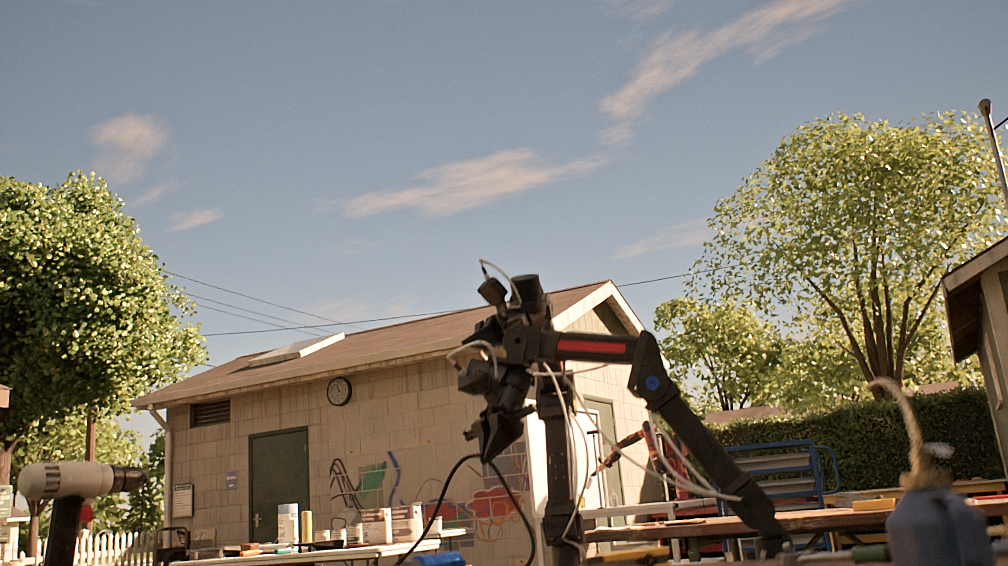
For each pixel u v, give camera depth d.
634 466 10.583
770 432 10.871
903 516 0.722
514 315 1.695
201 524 10.676
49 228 13.047
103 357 12.690
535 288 1.718
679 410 1.468
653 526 3.276
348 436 9.897
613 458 8.127
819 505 5.354
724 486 1.422
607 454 9.908
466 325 9.833
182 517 10.848
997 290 6.043
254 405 10.655
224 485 10.627
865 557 1.103
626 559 1.247
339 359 9.825
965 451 9.834
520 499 8.744
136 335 13.086
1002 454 9.533
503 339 1.564
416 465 9.397
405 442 9.521
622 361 1.514
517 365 1.567
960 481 9.085
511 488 8.815
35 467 1.359
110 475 1.446
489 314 10.271
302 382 10.263
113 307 13.035
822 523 2.854
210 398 10.841
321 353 10.823
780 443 5.458
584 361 1.550
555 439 1.863
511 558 8.664
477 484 9.005
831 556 1.125
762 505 1.389
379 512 4.918
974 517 0.703
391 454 9.575
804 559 1.137
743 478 1.411
